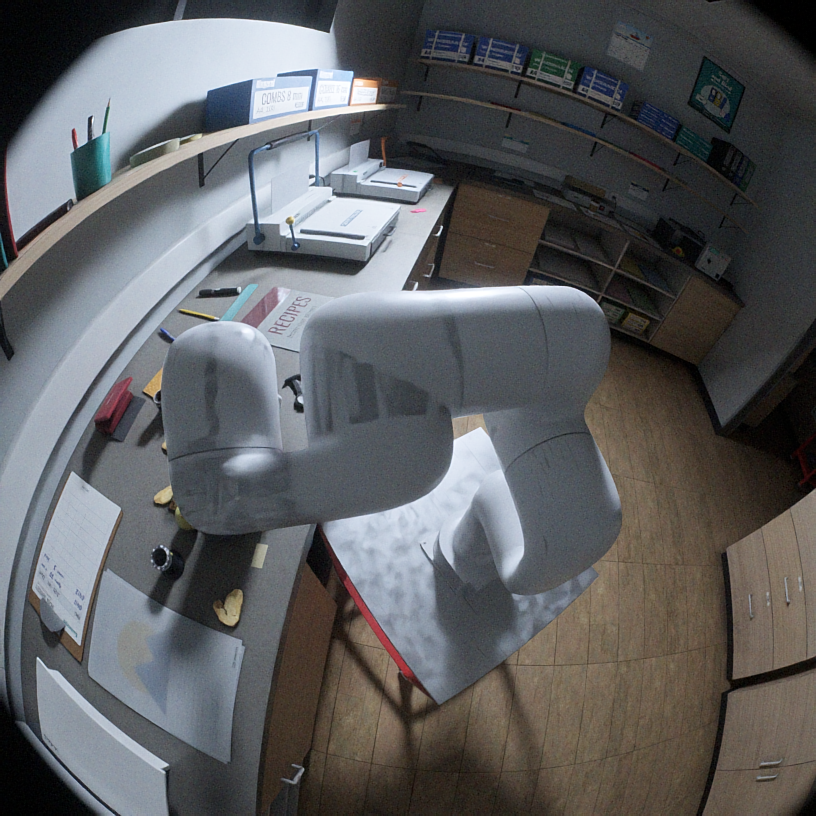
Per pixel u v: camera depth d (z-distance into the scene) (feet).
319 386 0.556
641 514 5.609
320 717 2.983
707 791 2.002
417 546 2.157
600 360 0.674
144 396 1.812
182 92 1.038
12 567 0.594
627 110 4.992
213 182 2.141
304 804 2.051
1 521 0.547
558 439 0.814
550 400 0.734
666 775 2.575
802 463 7.062
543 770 2.863
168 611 1.155
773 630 3.085
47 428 1.050
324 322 0.572
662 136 4.666
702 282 6.595
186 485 0.470
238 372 0.517
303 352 0.595
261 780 0.818
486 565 1.918
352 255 2.979
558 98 5.254
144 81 0.600
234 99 1.358
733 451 7.315
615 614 4.447
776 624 3.081
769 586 3.613
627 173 6.458
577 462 0.779
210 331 0.507
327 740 2.800
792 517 3.581
